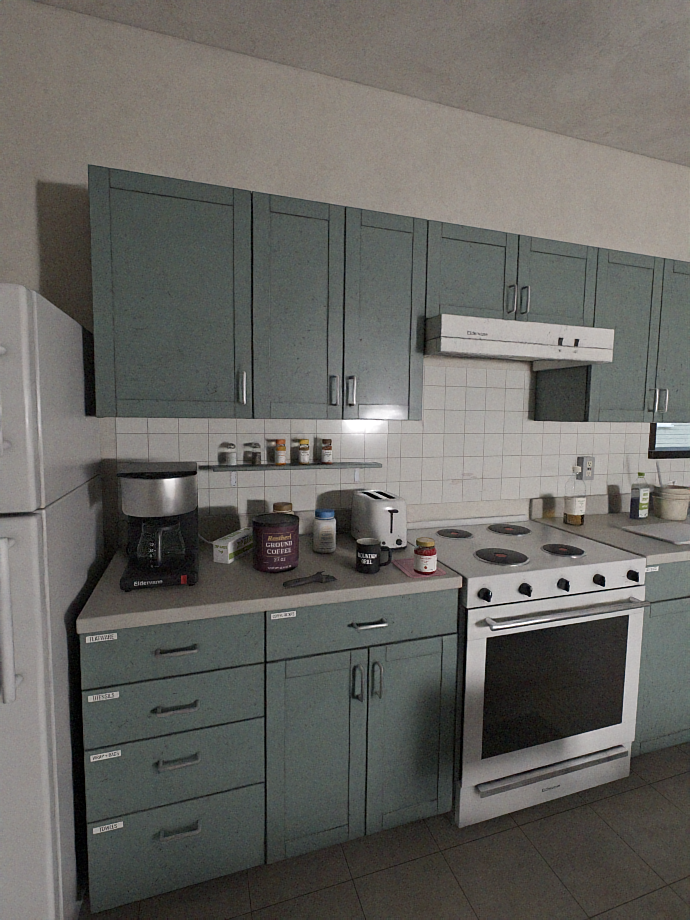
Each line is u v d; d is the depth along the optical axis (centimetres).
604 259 188.6
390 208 192.6
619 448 243.2
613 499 242.4
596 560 163.6
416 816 148.5
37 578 97.9
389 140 189.9
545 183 215.1
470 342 160.2
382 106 187.8
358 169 186.9
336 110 182.1
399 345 164.0
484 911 131.3
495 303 174.8
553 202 217.4
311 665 132.6
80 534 132.7
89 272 160.4
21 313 92.6
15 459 94.4
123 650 116.6
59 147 154.5
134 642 117.2
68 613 119.5
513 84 183.3
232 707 126.7
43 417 102.5
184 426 174.4
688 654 183.1
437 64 173.4
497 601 148.2
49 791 102.9
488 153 204.5
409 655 142.5
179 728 122.7
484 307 173.5
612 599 163.1
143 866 122.9
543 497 230.3
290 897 134.4
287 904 132.4
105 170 130.8
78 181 157.1
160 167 164.5
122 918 128.2
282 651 129.9
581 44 163.2
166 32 160.5
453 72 177.3
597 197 225.0
